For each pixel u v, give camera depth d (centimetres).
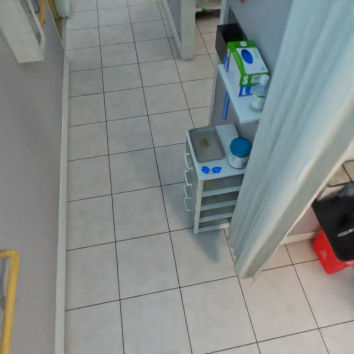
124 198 257.1
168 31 393.5
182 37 335.4
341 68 65.3
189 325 202.8
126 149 286.3
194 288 215.9
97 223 244.6
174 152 283.8
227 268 223.5
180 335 199.6
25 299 157.5
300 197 105.2
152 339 198.5
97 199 256.8
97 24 404.3
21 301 152.9
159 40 382.7
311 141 83.7
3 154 159.3
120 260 227.7
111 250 232.0
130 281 219.1
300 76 85.2
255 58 138.9
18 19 178.5
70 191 261.5
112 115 311.1
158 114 311.2
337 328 200.9
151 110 314.5
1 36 181.3
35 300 169.0
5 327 122.5
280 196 109.2
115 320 205.0
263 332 200.1
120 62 359.0
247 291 214.4
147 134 296.4
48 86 263.1
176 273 221.9
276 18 123.3
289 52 85.9
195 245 233.5
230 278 219.5
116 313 207.4
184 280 219.1
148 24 403.0
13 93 185.3
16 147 176.9
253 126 167.9
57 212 231.9
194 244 234.0
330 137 79.7
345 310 206.9
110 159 280.0
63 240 230.9
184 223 243.8
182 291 214.9
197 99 322.8
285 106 94.8
